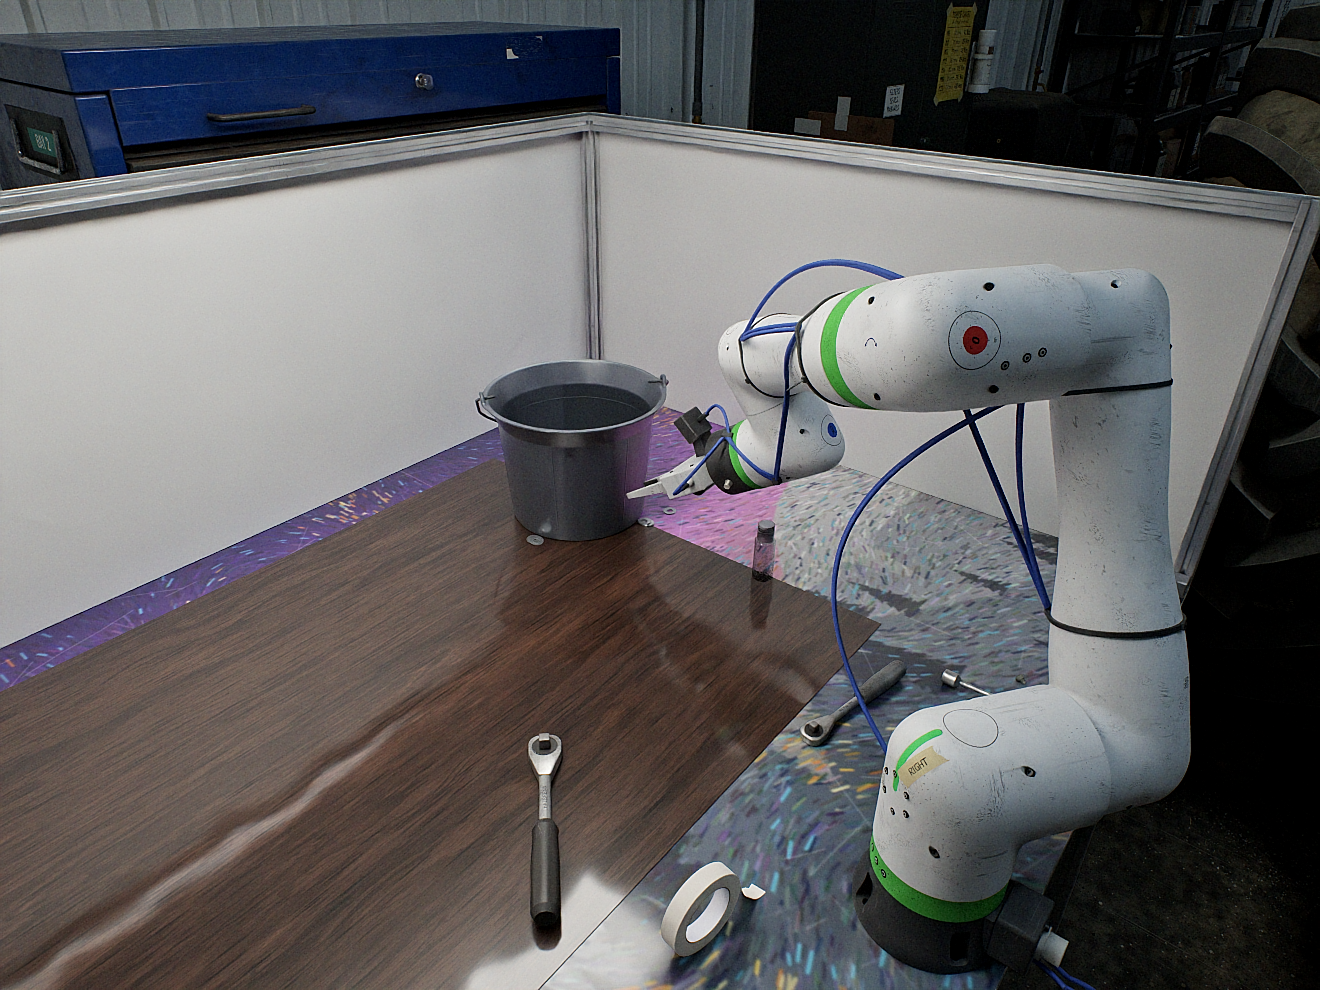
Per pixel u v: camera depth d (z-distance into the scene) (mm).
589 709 1196
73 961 883
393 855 994
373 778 1089
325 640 1315
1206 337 1321
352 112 1583
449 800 1061
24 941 901
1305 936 1882
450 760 1115
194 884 960
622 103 2862
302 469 1598
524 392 1638
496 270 1809
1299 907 1941
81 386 1270
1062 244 1395
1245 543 1838
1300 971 1814
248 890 954
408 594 1416
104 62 1280
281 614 1368
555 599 1408
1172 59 6988
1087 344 775
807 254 1678
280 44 1453
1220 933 1886
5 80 1439
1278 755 2324
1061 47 5312
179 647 1298
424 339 1721
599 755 1125
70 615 1358
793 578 1466
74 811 1042
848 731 1167
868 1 2910
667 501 1680
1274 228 1221
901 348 755
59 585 1331
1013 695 869
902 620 1372
